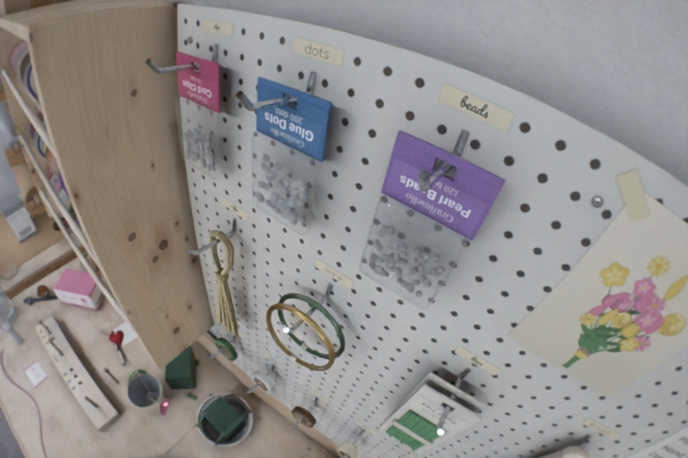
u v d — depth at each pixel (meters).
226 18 0.267
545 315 0.229
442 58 0.220
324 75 0.243
